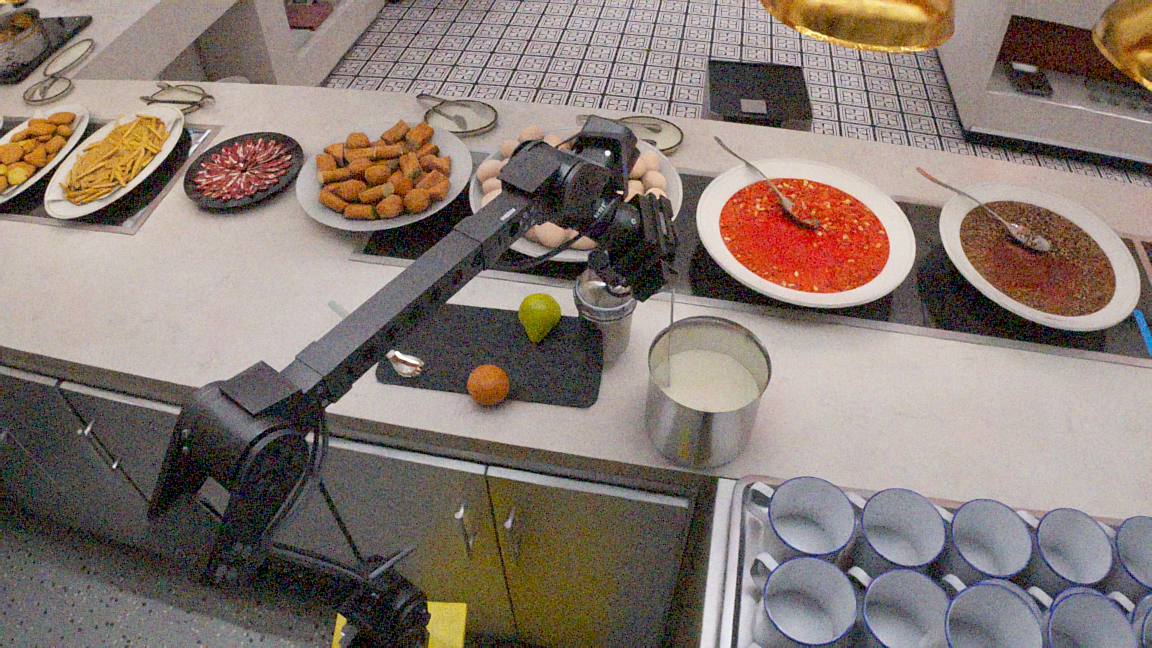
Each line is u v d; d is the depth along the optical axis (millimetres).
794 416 1180
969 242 1363
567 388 1220
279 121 1768
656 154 1476
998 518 965
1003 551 975
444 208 1531
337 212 1480
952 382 1217
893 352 1263
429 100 1807
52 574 1911
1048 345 1263
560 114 1753
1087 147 3015
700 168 1608
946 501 1021
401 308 628
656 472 1136
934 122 3320
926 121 3324
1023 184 1456
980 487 1082
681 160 1627
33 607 1840
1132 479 1074
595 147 817
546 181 734
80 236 1507
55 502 1836
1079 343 1266
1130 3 1007
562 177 742
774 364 1251
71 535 1996
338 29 3597
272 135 1689
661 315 1328
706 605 980
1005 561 969
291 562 641
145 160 1637
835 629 931
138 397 1304
